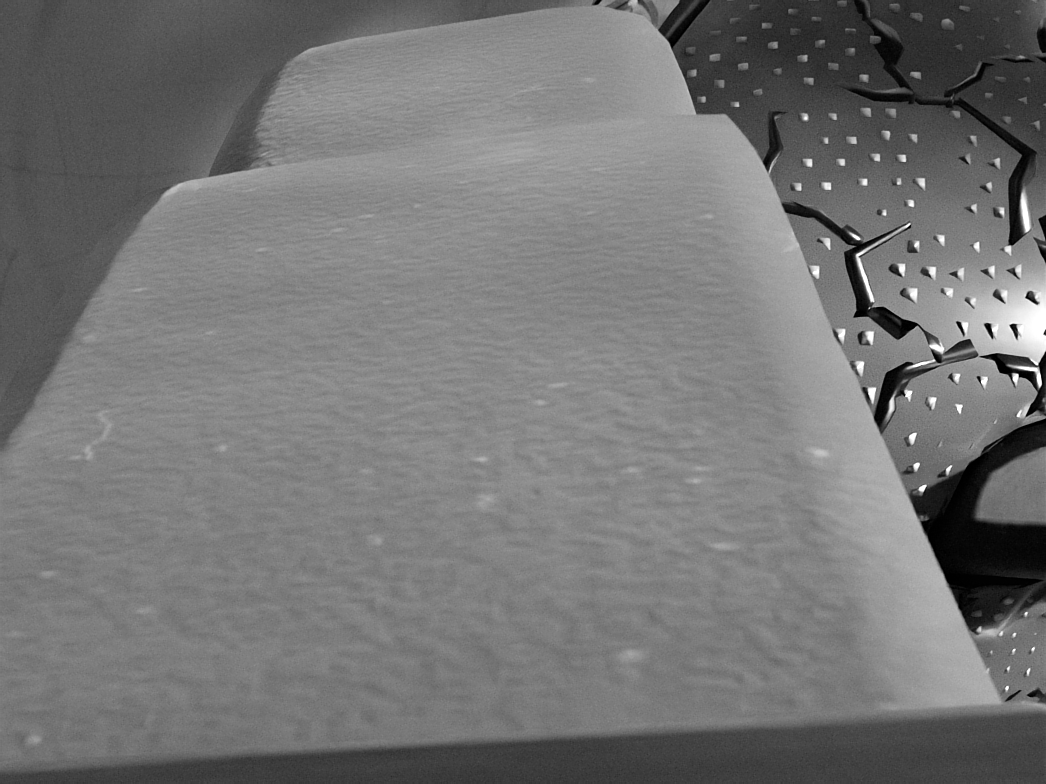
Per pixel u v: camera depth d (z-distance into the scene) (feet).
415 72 0.192
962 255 0.291
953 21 0.310
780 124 0.298
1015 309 0.291
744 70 0.303
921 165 0.296
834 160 0.295
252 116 0.194
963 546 0.300
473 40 0.200
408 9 0.926
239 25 0.908
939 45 0.307
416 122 0.175
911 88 0.301
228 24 0.906
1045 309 0.292
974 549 0.298
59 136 0.918
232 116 0.935
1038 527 0.284
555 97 0.174
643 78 0.179
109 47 0.897
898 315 0.289
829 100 0.300
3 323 0.973
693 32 0.309
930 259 0.290
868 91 0.300
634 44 0.191
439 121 0.174
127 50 0.900
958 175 0.296
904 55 0.305
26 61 0.891
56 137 0.918
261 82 0.209
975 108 0.302
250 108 0.198
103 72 0.904
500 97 0.177
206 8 0.898
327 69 0.201
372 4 0.920
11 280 0.958
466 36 0.202
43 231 0.946
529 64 0.186
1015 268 0.292
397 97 0.184
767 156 0.295
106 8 0.885
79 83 0.904
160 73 0.912
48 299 0.971
